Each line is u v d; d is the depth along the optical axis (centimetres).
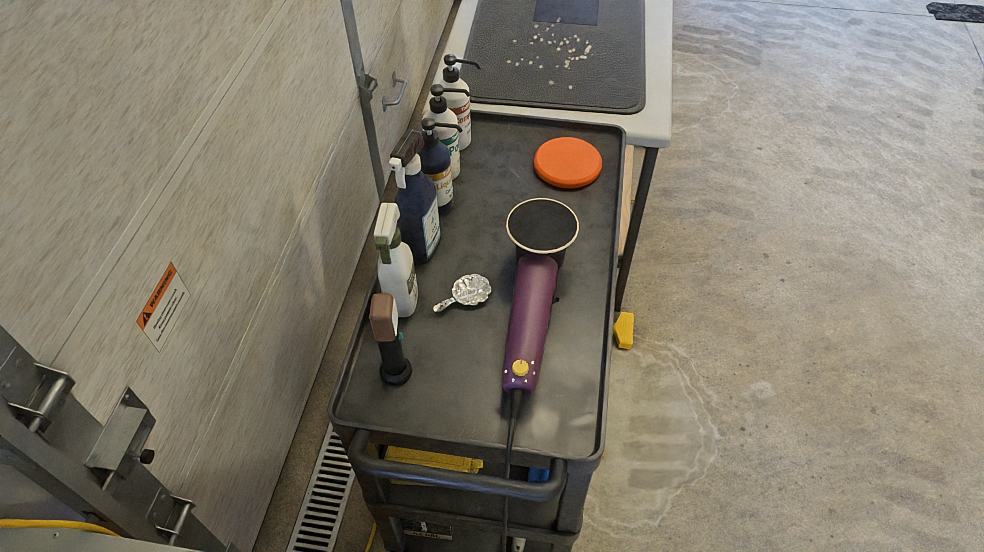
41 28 87.4
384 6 225.2
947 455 191.0
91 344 104.3
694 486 185.6
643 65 177.3
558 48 181.3
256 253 155.5
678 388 203.8
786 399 201.6
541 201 122.6
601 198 138.0
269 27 147.9
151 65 110.1
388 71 238.7
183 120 120.8
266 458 175.6
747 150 267.7
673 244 238.2
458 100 136.2
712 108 283.3
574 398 110.6
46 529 91.9
